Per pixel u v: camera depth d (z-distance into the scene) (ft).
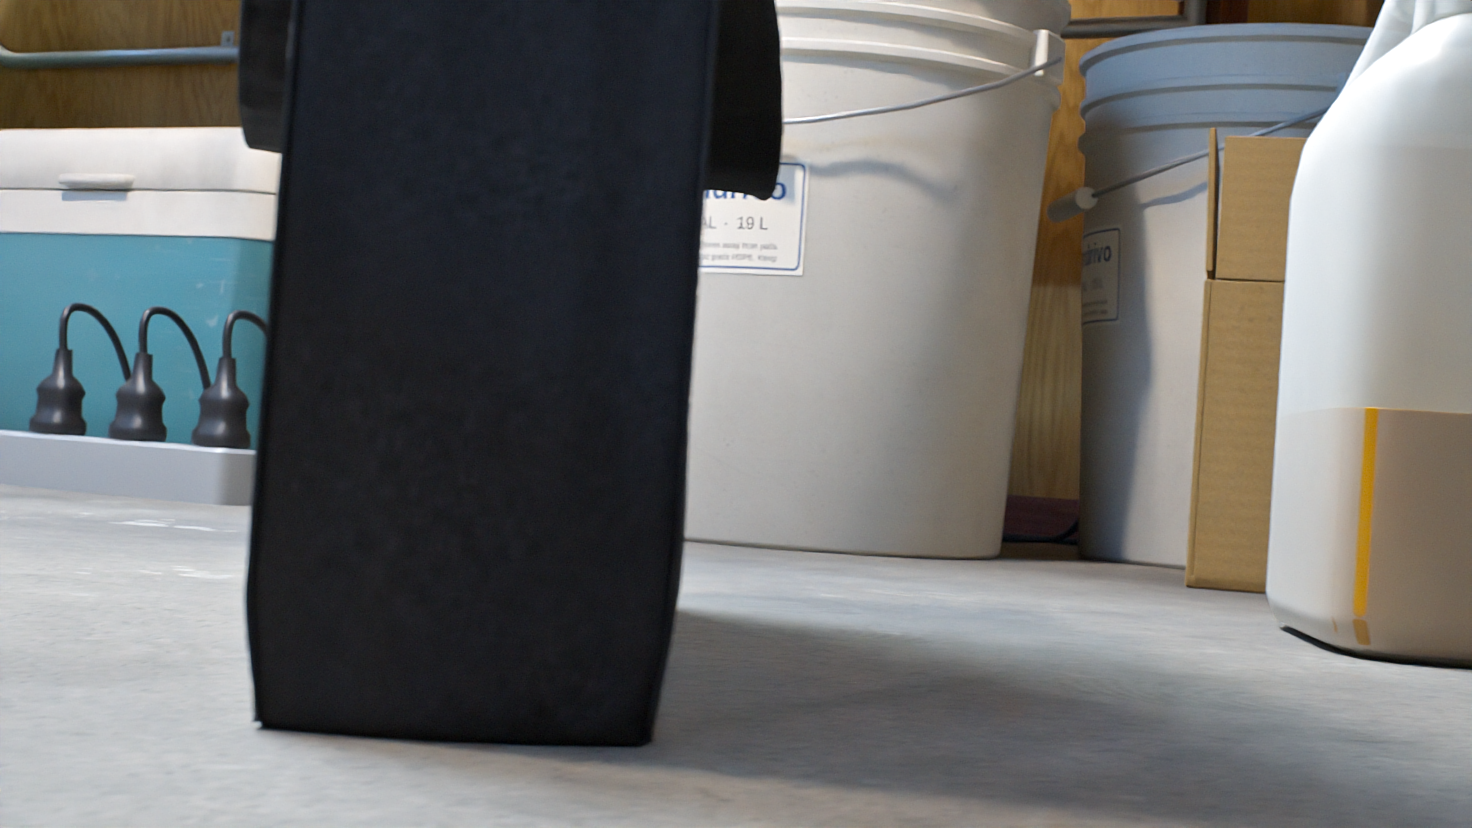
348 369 1.252
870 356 4.261
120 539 3.007
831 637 2.191
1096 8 6.462
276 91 1.755
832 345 4.252
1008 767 1.303
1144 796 1.222
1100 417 4.991
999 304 4.424
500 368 1.257
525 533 1.250
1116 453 4.922
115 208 5.571
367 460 1.244
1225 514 3.878
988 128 4.353
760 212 4.269
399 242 1.256
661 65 1.280
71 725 1.198
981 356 4.392
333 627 1.240
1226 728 1.607
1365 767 1.431
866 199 4.250
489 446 1.253
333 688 1.237
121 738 1.163
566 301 1.259
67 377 4.795
